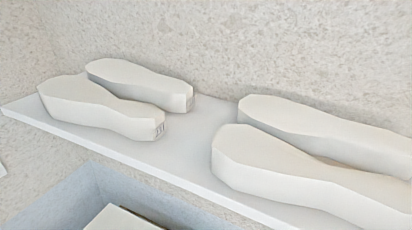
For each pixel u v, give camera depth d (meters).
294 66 0.450
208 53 0.516
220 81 0.536
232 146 0.345
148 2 0.523
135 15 0.553
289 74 0.461
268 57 0.463
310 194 0.314
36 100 0.534
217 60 0.515
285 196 0.325
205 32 0.497
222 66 0.516
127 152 0.406
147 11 0.534
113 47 0.631
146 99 0.529
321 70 0.433
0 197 0.744
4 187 0.743
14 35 0.661
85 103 0.436
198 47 0.520
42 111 0.501
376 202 0.281
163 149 0.413
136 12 0.548
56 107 0.460
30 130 0.754
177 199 0.845
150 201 0.934
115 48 0.630
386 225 0.289
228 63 0.506
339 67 0.419
